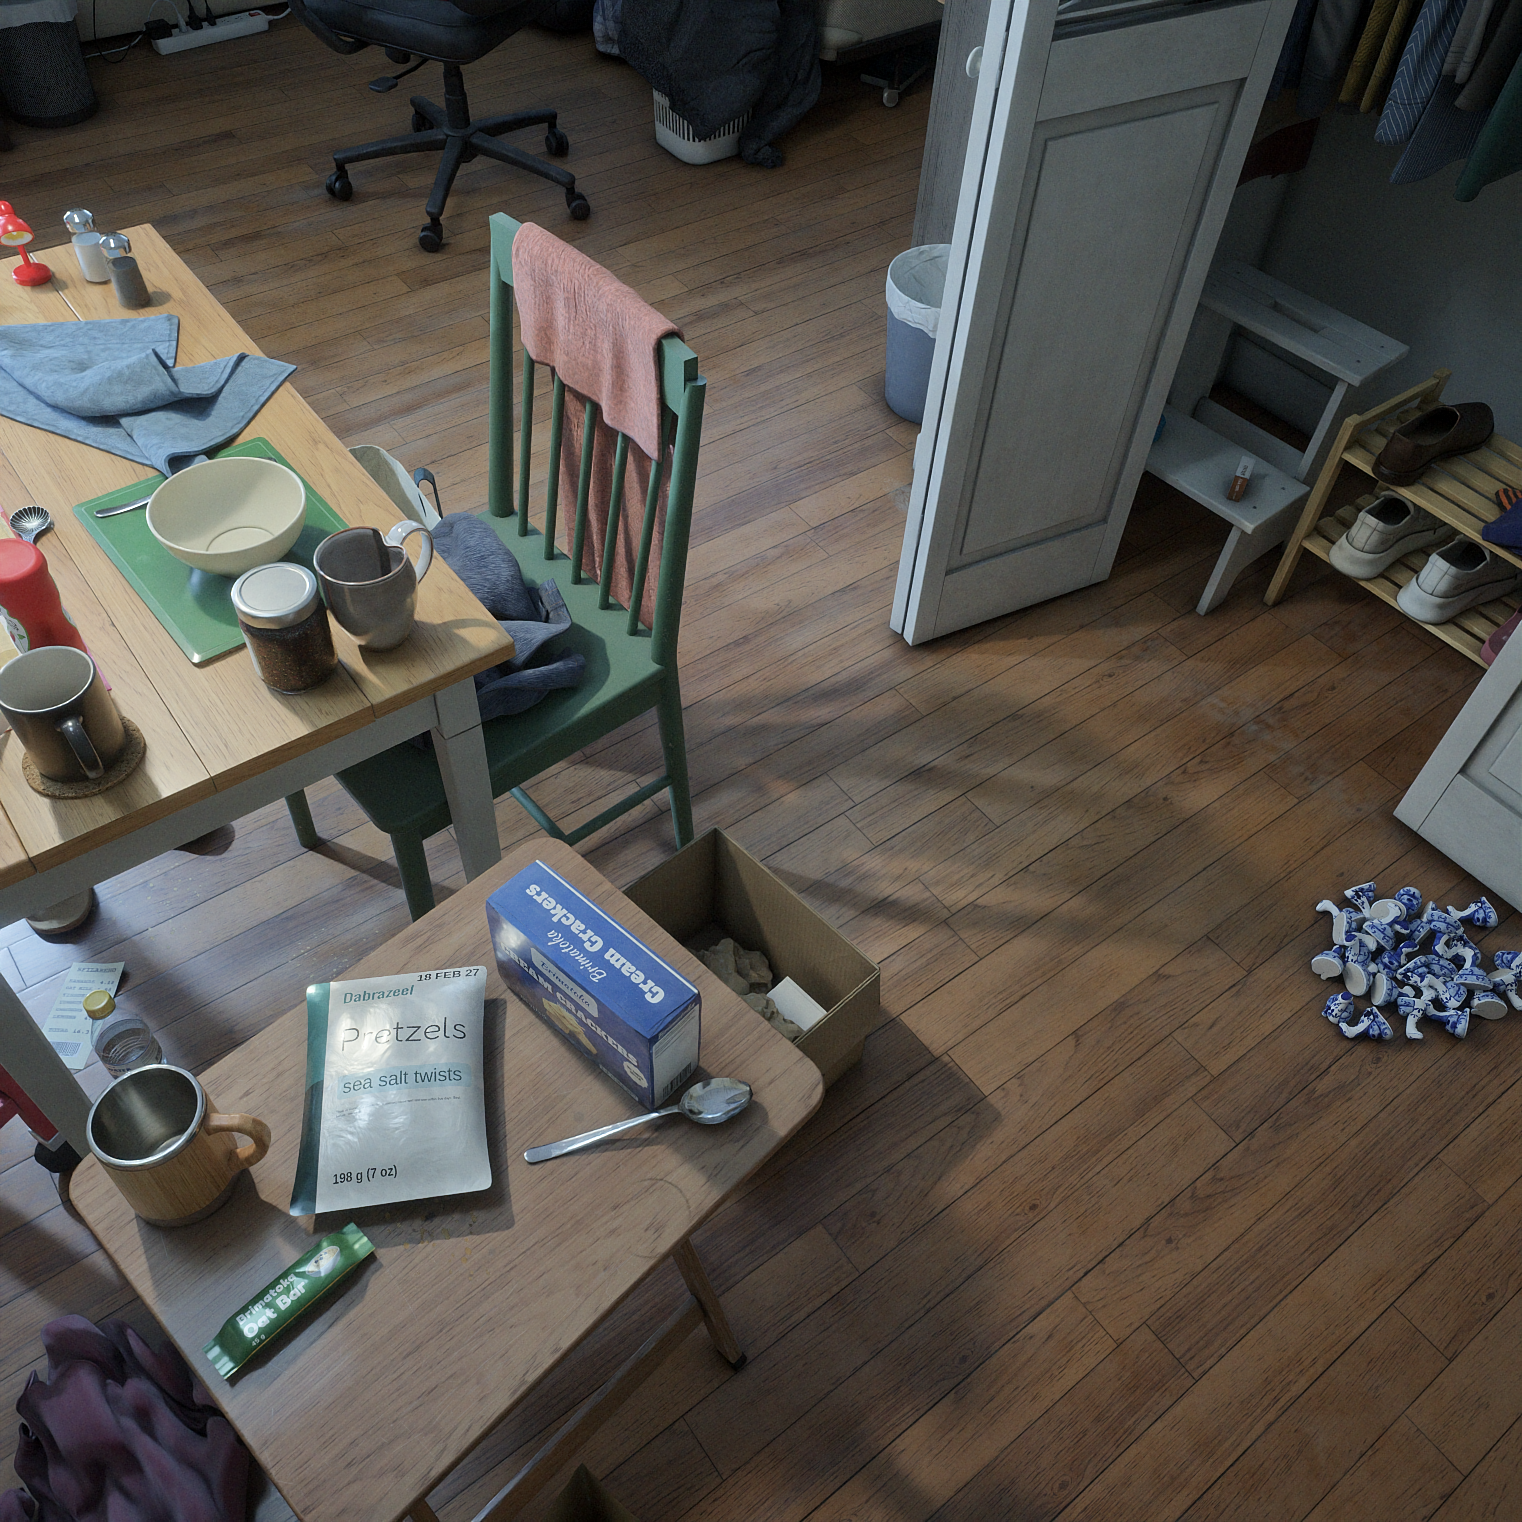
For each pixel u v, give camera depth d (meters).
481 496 2.628
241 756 1.228
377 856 2.061
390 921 1.987
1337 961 1.966
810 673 2.360
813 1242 1.709
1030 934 2.027
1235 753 2.286
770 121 3.488
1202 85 1.801
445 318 3.019
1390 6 1.885
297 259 3.143
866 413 2.868
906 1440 1.567
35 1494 1.465
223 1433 1.467
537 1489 1.436
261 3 3.943
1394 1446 1.593
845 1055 1.809
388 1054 1.076
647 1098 1.087
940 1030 1.914
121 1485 1.445
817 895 2.054
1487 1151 1.839
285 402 1.574
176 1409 1.509
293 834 2.081
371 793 1.567
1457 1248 1.750
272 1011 1.883
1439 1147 1.839
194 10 3.779
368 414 2.778
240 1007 1.885
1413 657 2.460
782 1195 1.746
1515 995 1.981
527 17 3.024
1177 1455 1.573
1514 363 2.491
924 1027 1.916
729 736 2.255
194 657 1.297
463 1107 1.061
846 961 1.752
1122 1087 1.871
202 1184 1.002
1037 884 2.088
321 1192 1.023
